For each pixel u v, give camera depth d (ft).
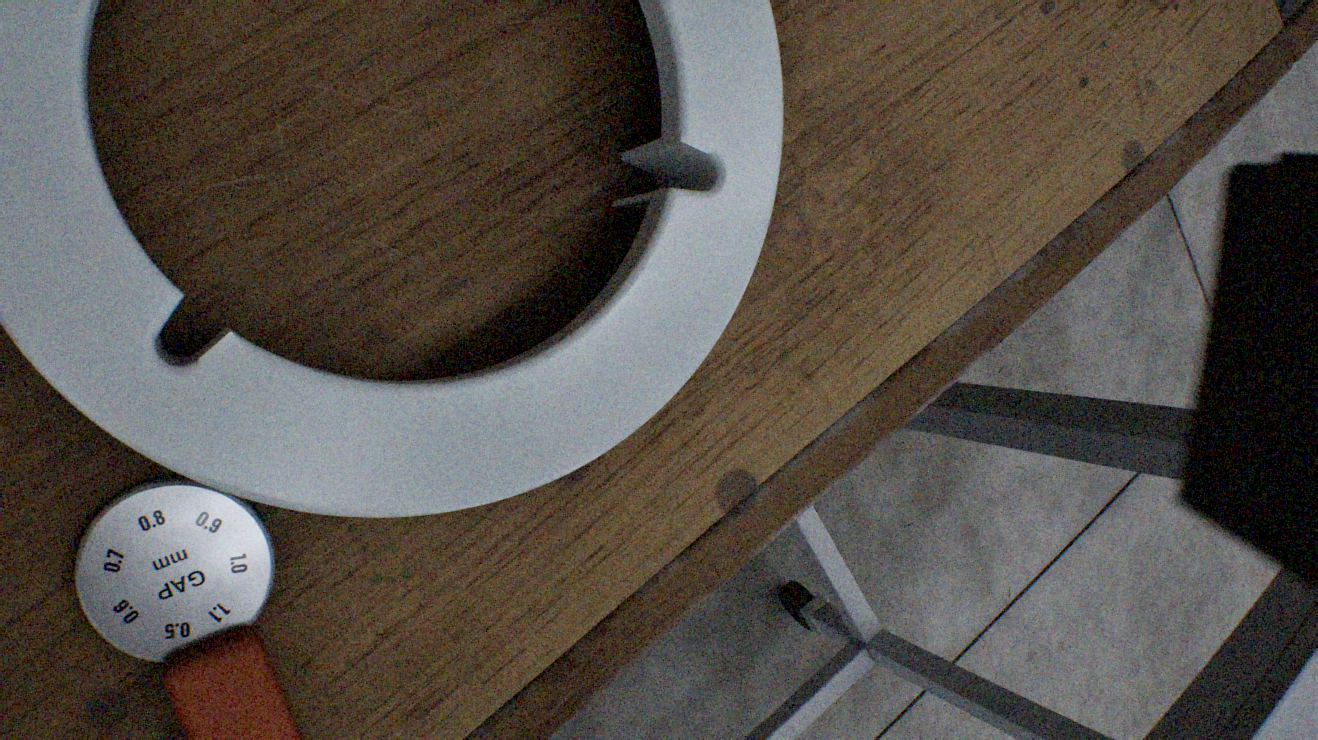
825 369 0.928
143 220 0.676
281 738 0.699
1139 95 1.078
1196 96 1.122
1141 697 5.660
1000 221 1.004
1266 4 1.182
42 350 0.555
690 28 0.711
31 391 0.654
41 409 0.658
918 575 4.842
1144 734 5.713
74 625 0.676
